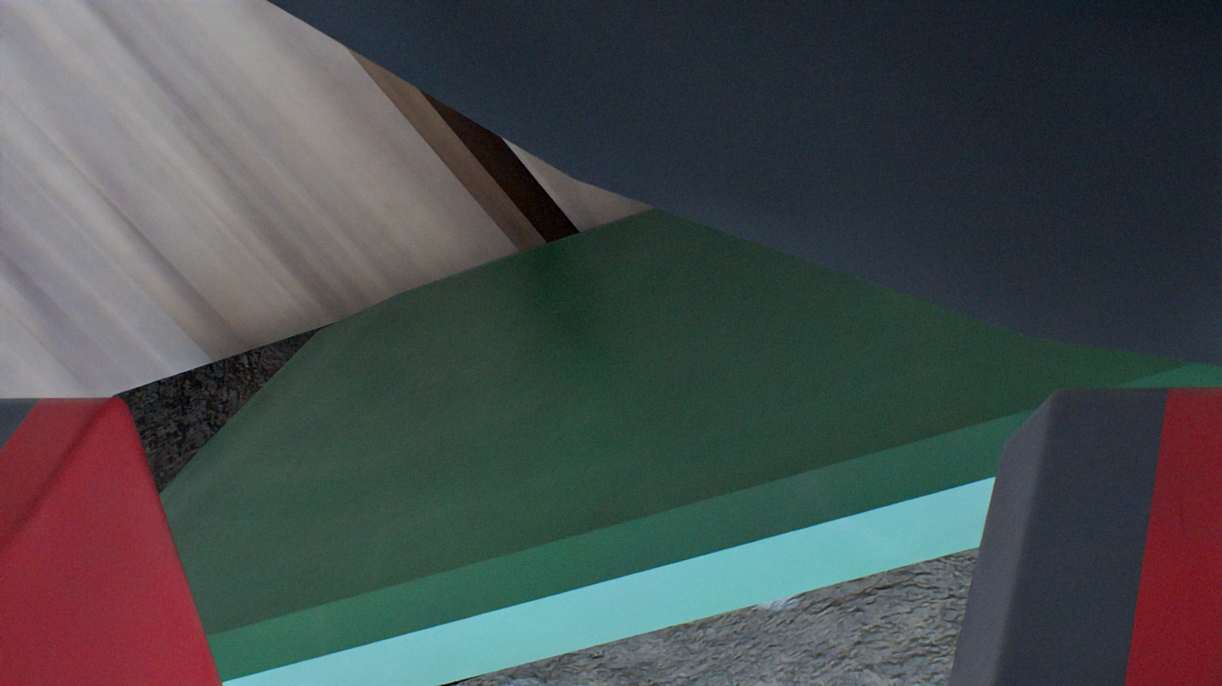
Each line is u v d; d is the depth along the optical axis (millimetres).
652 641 203
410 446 210
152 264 243
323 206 236
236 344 250
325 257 240
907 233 88
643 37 88
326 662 185
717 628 202
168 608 123
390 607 184
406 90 227
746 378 195
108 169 235
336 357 229
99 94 228
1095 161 92
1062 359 177
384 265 241
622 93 87
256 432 225
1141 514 100
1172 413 105
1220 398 106
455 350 220
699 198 86
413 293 233
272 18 221
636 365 204
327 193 235
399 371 221
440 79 83
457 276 231
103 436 118
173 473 237
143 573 121
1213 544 98
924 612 200
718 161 87
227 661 189
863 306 195
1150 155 92
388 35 83
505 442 203
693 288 210
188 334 249
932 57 92
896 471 169
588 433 199
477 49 84
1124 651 94
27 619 111
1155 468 103
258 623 189
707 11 89
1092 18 95
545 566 179
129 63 226
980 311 88
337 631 185
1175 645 94
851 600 200
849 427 183
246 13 221
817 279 202
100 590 117
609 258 221
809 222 87
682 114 87
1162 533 99
